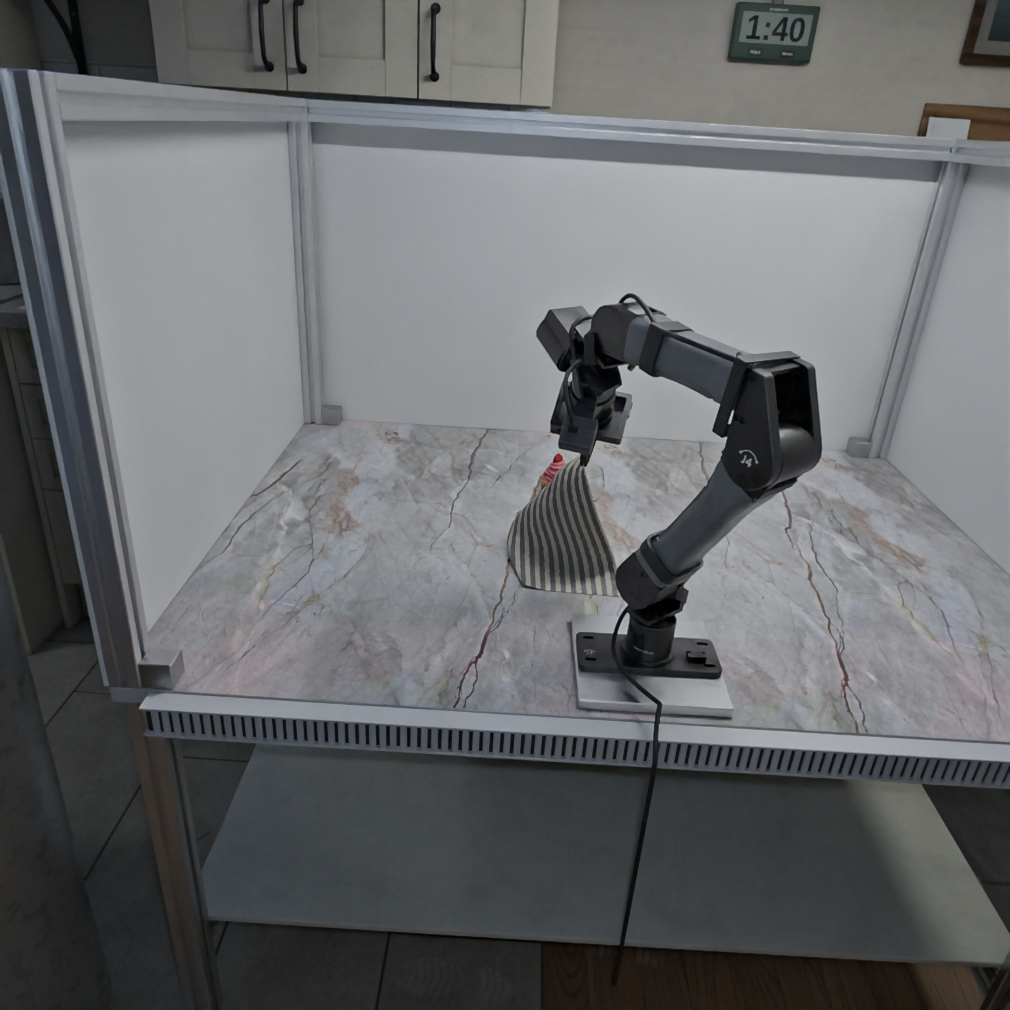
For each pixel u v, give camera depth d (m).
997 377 1.416
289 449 1.674
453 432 1.818
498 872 1.326
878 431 1.787
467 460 1.674
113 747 1.848
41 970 1.128
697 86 2.027
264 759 1.527
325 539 1.332
